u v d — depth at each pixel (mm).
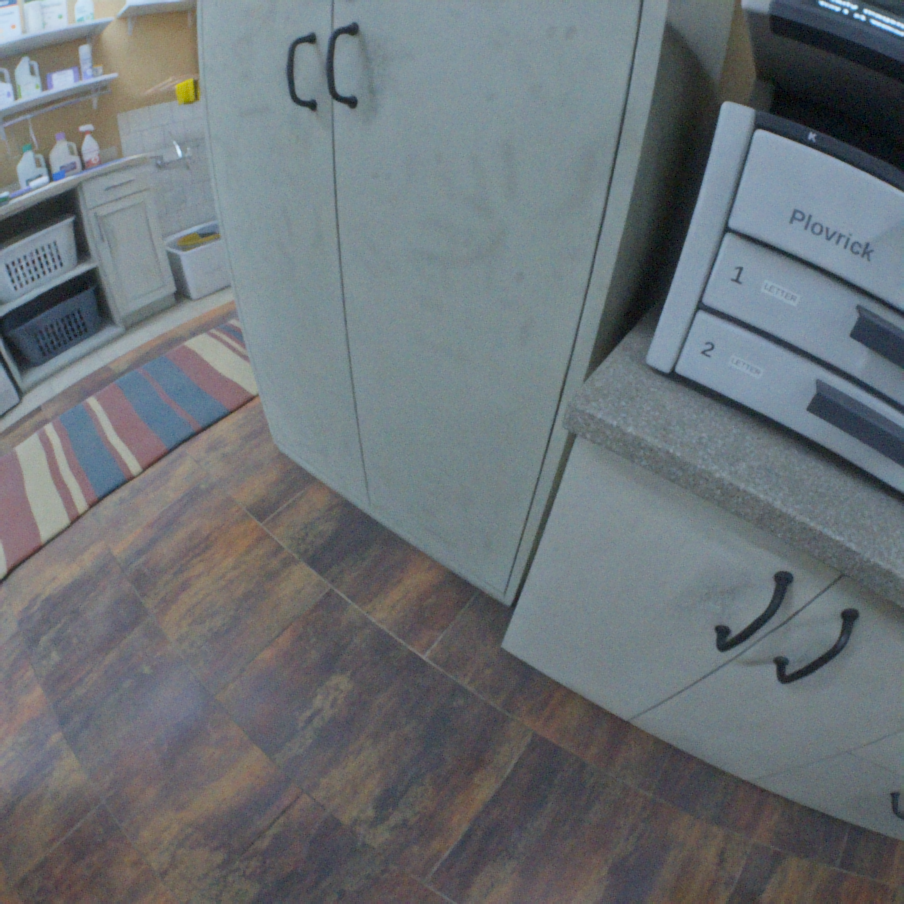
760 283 305
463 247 523
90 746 615
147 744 663
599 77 311
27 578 866
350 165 538
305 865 557
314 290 752
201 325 1939
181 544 1052
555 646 711
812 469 338
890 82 169
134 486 1174
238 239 807
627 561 484
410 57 389
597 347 519
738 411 393
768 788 595
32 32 713
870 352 271
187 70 1684
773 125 226
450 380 680
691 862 574
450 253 540
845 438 322
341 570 1060
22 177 1187
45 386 1524
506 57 341
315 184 596
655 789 705
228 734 726
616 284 465
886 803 406
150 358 1708
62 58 1027
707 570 418
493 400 651
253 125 587
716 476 327
